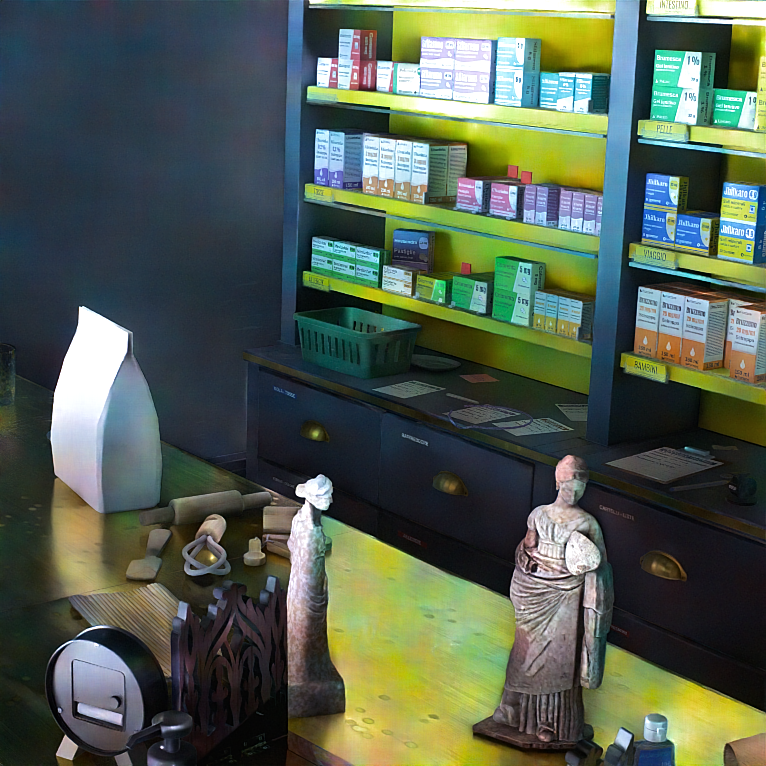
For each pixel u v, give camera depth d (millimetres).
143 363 5110
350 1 3681
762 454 3152
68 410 2116
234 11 5047
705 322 2973
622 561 2996
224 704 1364
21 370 4823
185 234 5109
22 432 2422
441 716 1493
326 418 3713
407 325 3767
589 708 1522
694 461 3068
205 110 5057
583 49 3479
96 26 4738
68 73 4711
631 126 3011
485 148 3774
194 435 5305
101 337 2092
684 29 3052
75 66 4721
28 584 1790
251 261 5305
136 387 2030
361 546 1964
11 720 1447
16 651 1603
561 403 3511
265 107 5207
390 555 1935
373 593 1806
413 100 3544
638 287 3126
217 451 5382
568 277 3606
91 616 1678
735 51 3148
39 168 4717
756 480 2968
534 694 1430
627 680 1590
